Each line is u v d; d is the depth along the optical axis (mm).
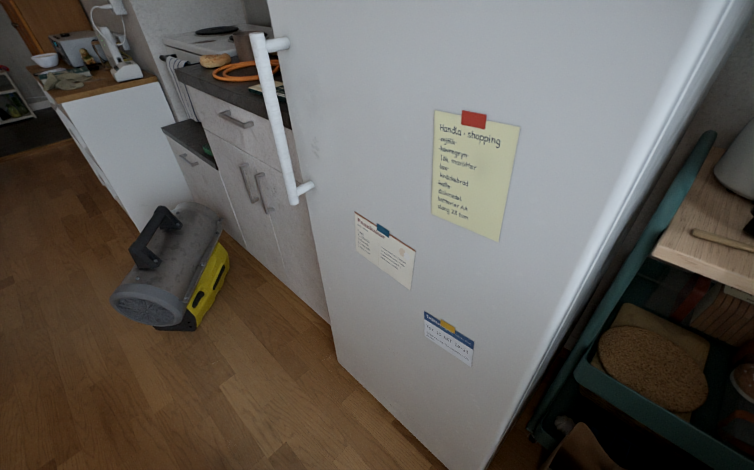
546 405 873
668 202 489
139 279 1164
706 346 735
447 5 333
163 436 1077
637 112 268
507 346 513
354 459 1004
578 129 304
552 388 827
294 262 1199
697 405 634
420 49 378
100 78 1593
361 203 609
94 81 1554
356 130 522
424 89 399
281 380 1204
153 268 1203
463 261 492
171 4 1486
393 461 996
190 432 1083
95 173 2295
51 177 2487
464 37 337
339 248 758
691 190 577
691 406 633
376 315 788
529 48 301
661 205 496
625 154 288
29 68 1836
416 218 521
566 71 289
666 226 501
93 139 1522
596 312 646
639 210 728
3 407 1173
